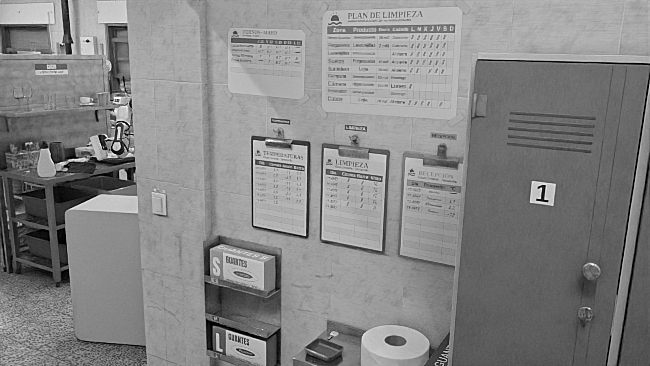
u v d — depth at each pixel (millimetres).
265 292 1861
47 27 10217
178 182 2078
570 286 1008
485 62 1006
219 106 1917
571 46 1360
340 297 1826
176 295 2199
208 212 2016
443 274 1636
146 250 2233
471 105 1052
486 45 1455
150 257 2229
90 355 3412
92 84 5076
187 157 1992
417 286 1684
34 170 4424
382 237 1701
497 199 1042
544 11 1374
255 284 1886
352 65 1648
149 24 1999
